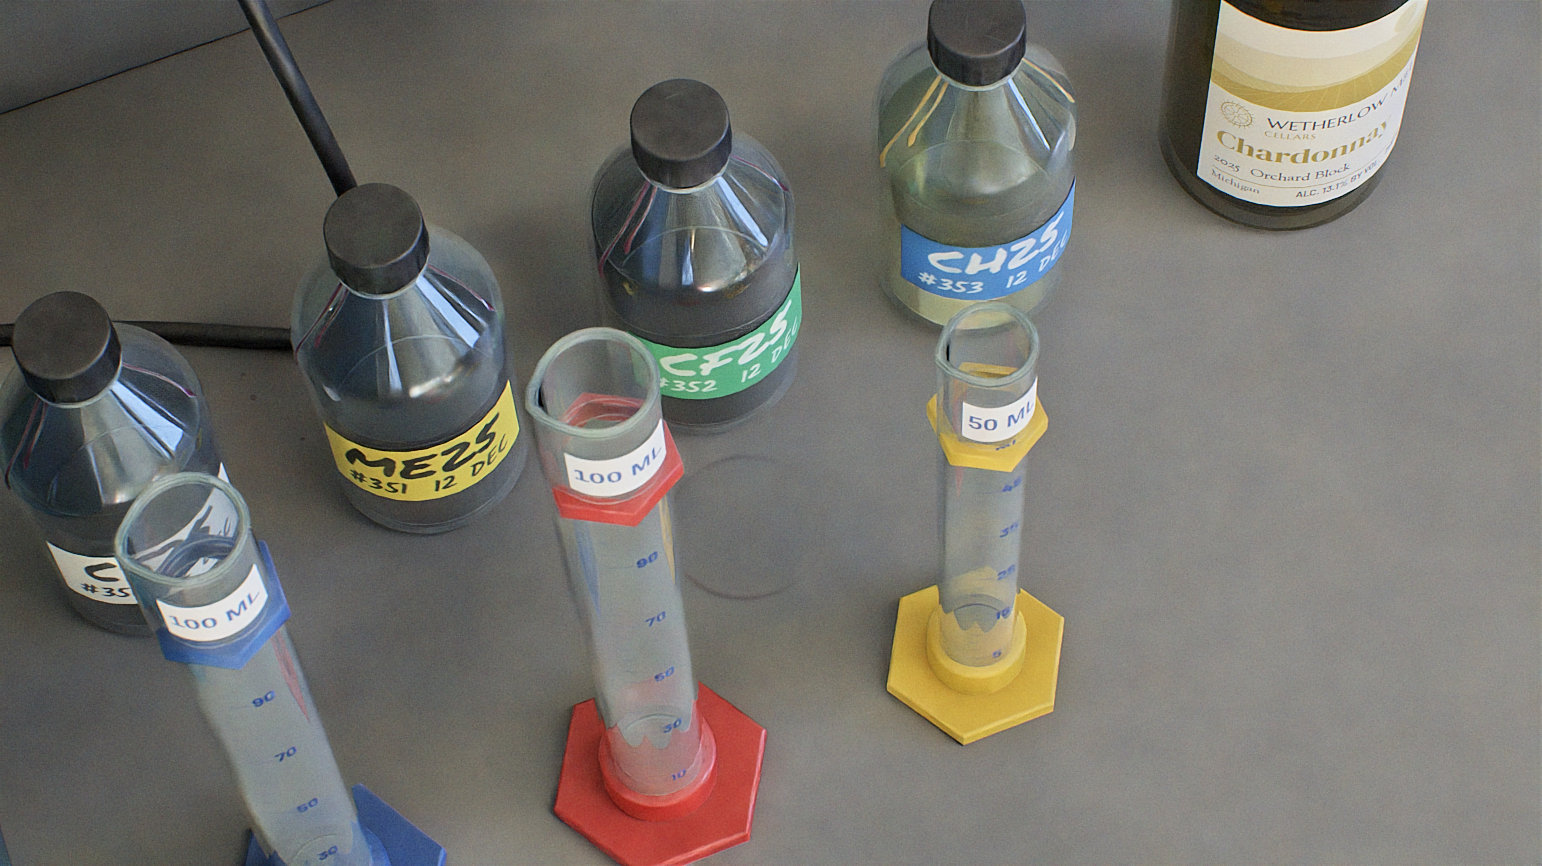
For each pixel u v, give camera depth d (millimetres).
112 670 1042
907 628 1031
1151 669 1029
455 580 1053
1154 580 1044
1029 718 1020
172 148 1136
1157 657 1031
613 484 817
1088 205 1111
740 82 1140
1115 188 1114
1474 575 1040
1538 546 1044
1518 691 1021
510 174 1125
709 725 1018
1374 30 1003
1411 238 1100
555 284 1104
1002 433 879
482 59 1148
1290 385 1075
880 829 1007
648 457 815
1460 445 1063
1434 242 1099
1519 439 1063
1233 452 1065
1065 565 1048
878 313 1094
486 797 1017
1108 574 1045
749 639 1039
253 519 1066
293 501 1068
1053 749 1018
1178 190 1113
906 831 1007
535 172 1125
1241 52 1019
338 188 996
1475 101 1126
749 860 1004
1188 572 1045
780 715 1027
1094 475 1062
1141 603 1040
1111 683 1028
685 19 1153
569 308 1099
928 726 1023
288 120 1139
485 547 1058
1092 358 1083
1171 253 1101
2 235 1121
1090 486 1061
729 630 1041
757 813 1011
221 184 1128
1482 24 1141
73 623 1050
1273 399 1073
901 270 1064
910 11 1152
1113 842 1003
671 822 1003
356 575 1055
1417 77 1131
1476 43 1137
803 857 1004
